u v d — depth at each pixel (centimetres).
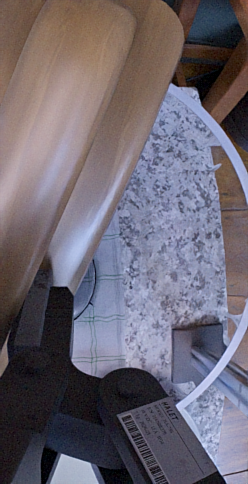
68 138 7.2
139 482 5.1
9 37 9.3
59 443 7.5
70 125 7.0
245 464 97.6
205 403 37.9
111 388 6.8
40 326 8.9
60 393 7.0
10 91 7.1
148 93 9.3
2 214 8.0
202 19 75.7
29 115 7.1
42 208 7.8
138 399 6.4
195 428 34.8
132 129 9.8
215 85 58.7
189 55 88.8
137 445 5.5
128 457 5.5
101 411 6.6
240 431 98.6
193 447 5.2
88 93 6.7
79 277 12.0
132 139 9.9
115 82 6.7
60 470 40.5
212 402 37.7
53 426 7.3
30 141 7.3
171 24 8.2
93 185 10.7
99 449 7.0
